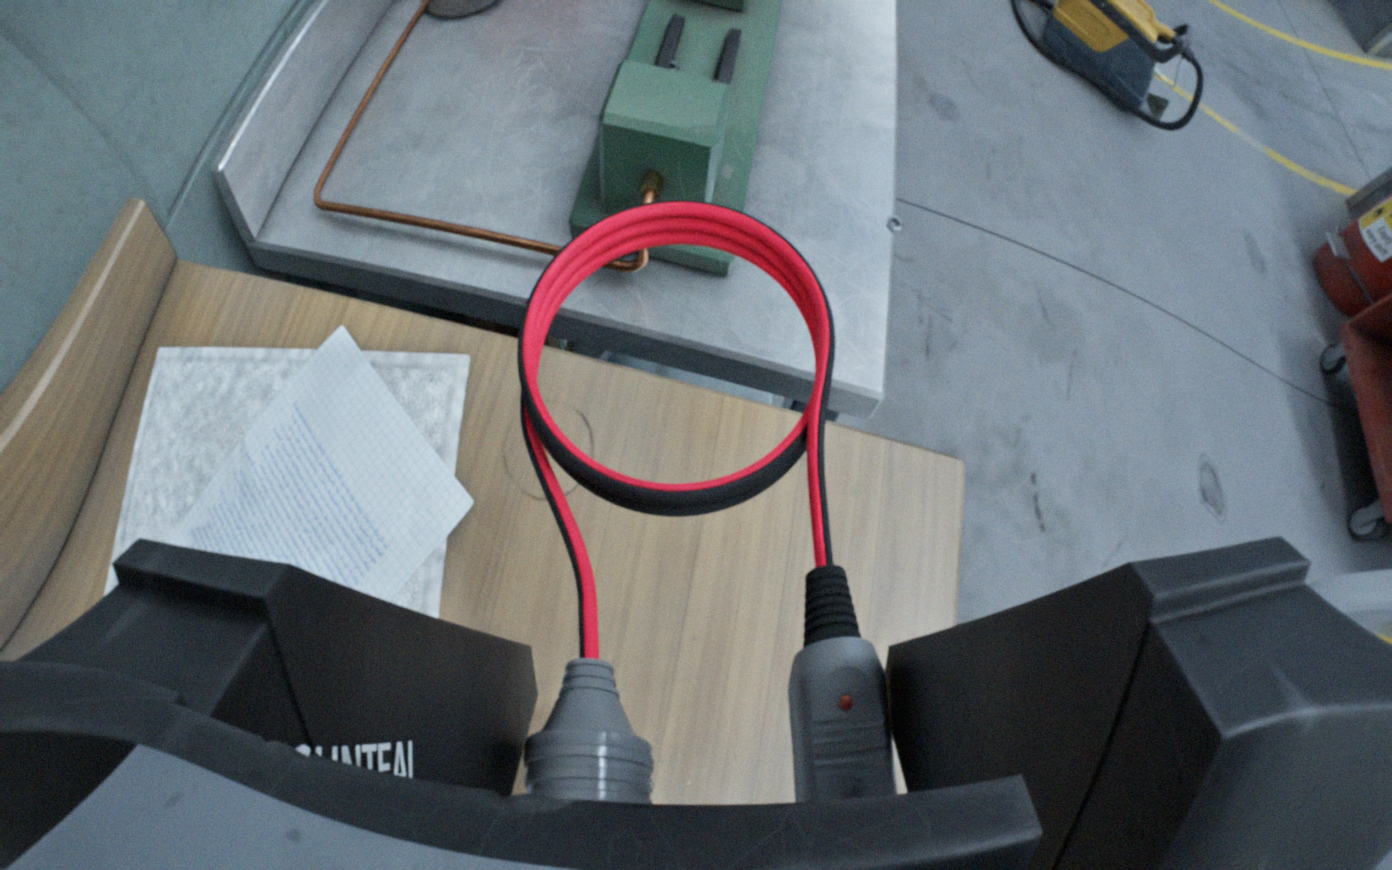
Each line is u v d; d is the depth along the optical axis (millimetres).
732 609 382
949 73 1908
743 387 1275
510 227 579
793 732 130
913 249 1635
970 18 2047
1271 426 1607
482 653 105
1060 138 1878
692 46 649
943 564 402
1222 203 1951
